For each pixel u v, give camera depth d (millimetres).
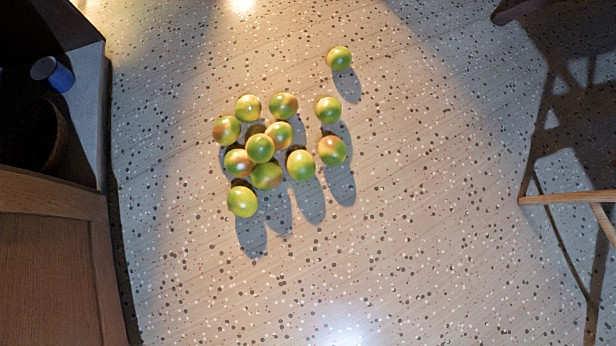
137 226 716
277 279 686
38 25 637
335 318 660
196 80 837
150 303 660
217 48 869
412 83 837
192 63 854
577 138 797
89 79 712
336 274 690
